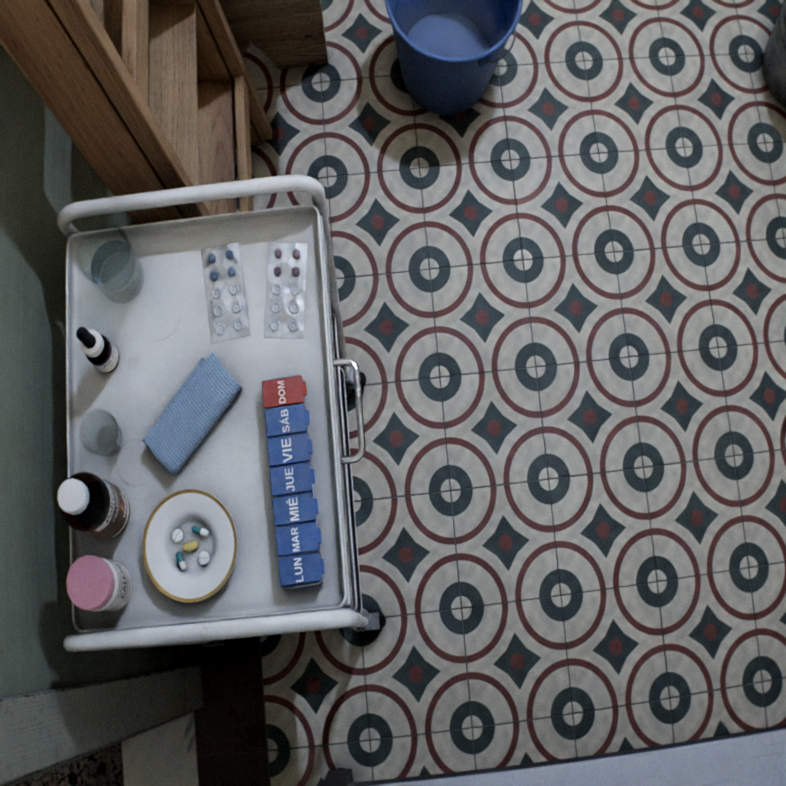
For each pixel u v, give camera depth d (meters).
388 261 1.836
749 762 1.432
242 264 1.003
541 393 1.788
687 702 1.678
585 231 1.855
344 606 0.944
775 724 1.670
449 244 1.845
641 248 1.851
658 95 1.920
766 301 1.834
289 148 1.880
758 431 1.781
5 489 0.880
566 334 1.812
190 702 1.550
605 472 1.762
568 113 1.907
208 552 0.938
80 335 0.885
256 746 1.652
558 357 1.803
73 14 0.812
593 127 1.901
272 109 1.898
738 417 1.785
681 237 1.857
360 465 1.756
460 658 1.689
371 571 1.718
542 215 1.860
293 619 0.876
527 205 1.864
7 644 0.847
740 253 1.853
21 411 0.942
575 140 1.895
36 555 0.950
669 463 1.767
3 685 0.826
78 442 0.962
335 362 1.033
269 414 0.945
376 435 1.768
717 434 1.778
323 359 0.983
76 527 0.886
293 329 0.989
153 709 1.312
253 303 0.994
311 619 0.876
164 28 1.371
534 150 1.888
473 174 1.875
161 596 0.933
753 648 1.698
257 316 0.991
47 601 0.970
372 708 1.670
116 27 1.108
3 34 0.820
